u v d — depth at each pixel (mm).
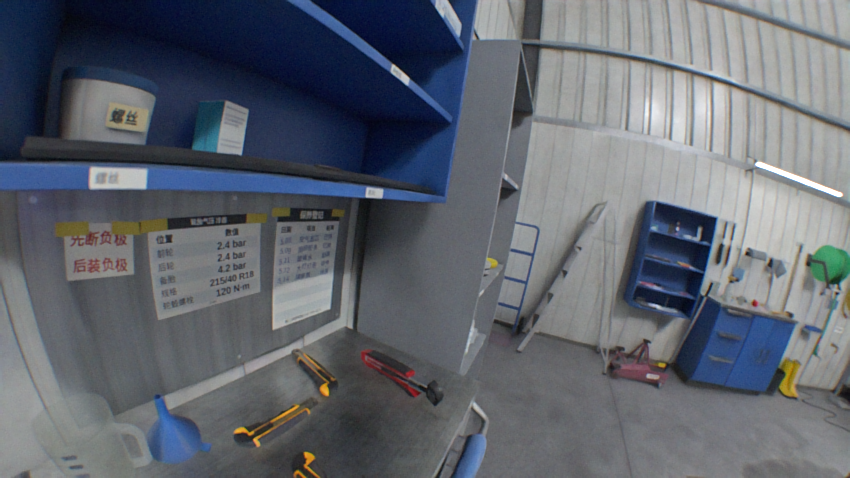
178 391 354
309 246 601
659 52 2015
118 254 240
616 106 2317
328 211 636
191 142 298
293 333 596
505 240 1110
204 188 159
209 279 387
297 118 462
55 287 157
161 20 166
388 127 633
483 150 619
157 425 228
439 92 574
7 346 105
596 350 2499
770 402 1253
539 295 2740
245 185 191
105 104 131
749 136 1676
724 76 1668
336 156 584
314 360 545
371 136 655
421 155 604
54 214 153
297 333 609
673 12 1836
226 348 429
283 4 183
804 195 1348
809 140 1291
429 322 711
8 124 51
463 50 541
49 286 150
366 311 794
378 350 665
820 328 1236
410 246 716
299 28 229
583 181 2477
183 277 341
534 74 2601
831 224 1176
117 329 239
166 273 313
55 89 116
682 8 1789
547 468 1110
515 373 2026
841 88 949
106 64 159
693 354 1836
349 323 861
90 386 189
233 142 288
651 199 2202
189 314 356
